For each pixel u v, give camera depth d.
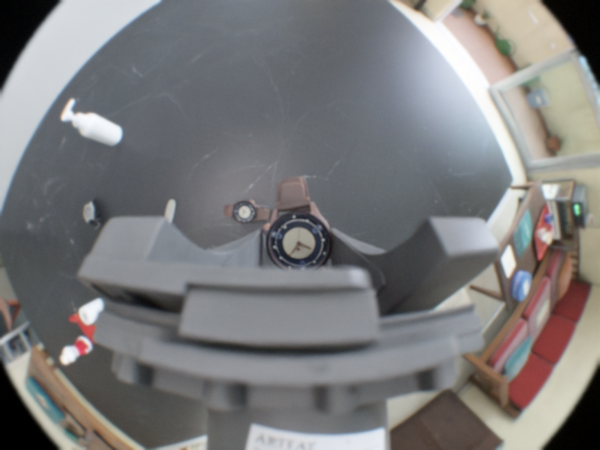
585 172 0.669
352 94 0.440
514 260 0.899
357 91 0.441
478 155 0.495
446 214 0.488
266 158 0.429
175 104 0.395
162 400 0.431
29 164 0.321
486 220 0.511
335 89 0.435
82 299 0.387
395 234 0.472
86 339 0.347
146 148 0.394
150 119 0.389
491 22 1.117
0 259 0.499
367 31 0.432
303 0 0.404
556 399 0.482
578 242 0.889
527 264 0.930
